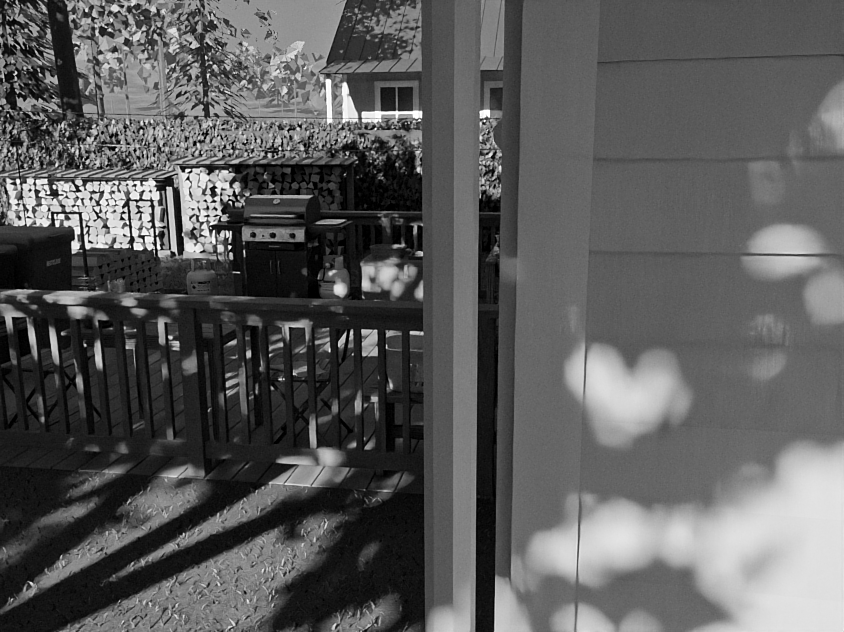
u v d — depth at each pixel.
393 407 4.484
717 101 0.981
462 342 1.013
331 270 7.782
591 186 1.013
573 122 1.000
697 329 1.042
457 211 0.972
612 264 1.049
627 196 1.024
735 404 1.056
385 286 7.751
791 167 0.987
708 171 1.004
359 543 3.586
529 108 1.005
